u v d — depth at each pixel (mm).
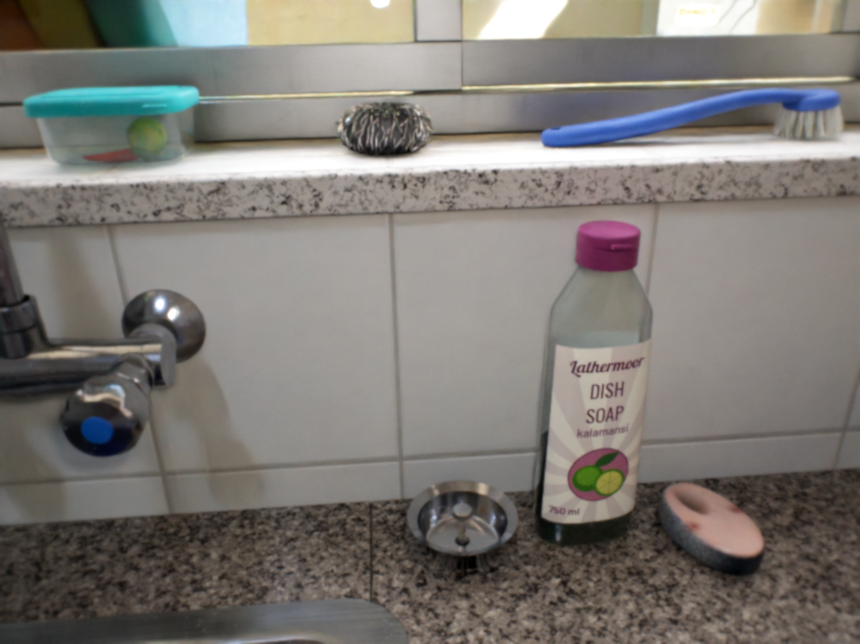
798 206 520
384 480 593
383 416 566
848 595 492
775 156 494
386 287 519
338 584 510
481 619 478
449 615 482
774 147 526
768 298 551
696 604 487
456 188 476
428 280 520
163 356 456
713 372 575
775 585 502
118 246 489
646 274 533
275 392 548
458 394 563
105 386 390
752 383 583
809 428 608
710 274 538
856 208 525
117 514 584
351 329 531
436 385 558
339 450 576
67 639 466
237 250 498
